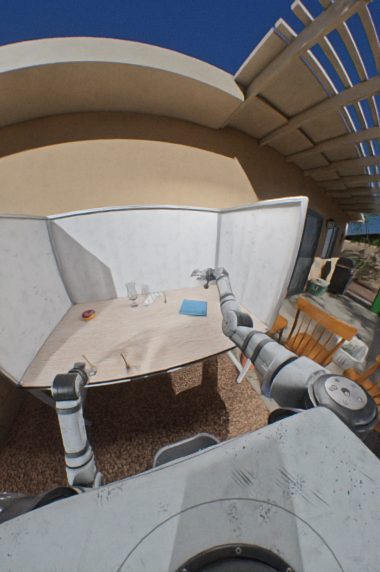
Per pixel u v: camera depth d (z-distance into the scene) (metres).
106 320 0.795
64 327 0.681
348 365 0.878
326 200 1.891
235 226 0.923
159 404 0.900
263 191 1.357
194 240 1.115
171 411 0.852
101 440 0.568
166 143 0.840
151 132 0.754
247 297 0.929
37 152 0.488
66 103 0.353
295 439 0.051
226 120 0.758
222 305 0.488
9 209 0.561
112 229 0.848
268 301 0.739
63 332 0.639
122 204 0.969
